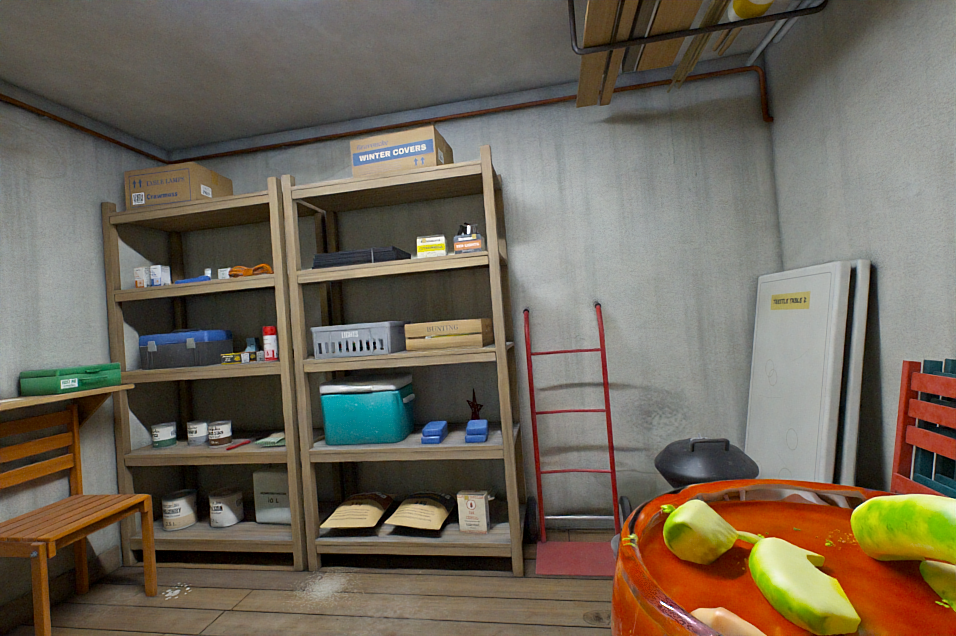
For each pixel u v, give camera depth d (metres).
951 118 1.203
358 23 1.746
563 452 2.314
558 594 1.757
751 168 2.159
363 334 2.067
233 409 2.665
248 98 2.227
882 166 1.460
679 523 0.117
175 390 2.673
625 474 2.258
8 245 1.902
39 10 1.556
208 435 2.290
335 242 2.501
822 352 1.570
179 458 2.205
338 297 2.493
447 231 2.432
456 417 2.418
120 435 2.264
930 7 1.239
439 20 1.764
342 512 2.130
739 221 2.167
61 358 2.071
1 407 1.614
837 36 1.624
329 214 2.505
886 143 1.435
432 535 2.031
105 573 2.175
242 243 2.660
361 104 2.372
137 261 2.493
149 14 1.614
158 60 1.877
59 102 2.133
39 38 1.693
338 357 2.093
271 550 2.111
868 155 1.518
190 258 2.724
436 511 2.076
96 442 2.196
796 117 1.920
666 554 0.121
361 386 2.094
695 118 2.206
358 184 2.041
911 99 1.326
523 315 2.355
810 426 1.607
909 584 0.101
